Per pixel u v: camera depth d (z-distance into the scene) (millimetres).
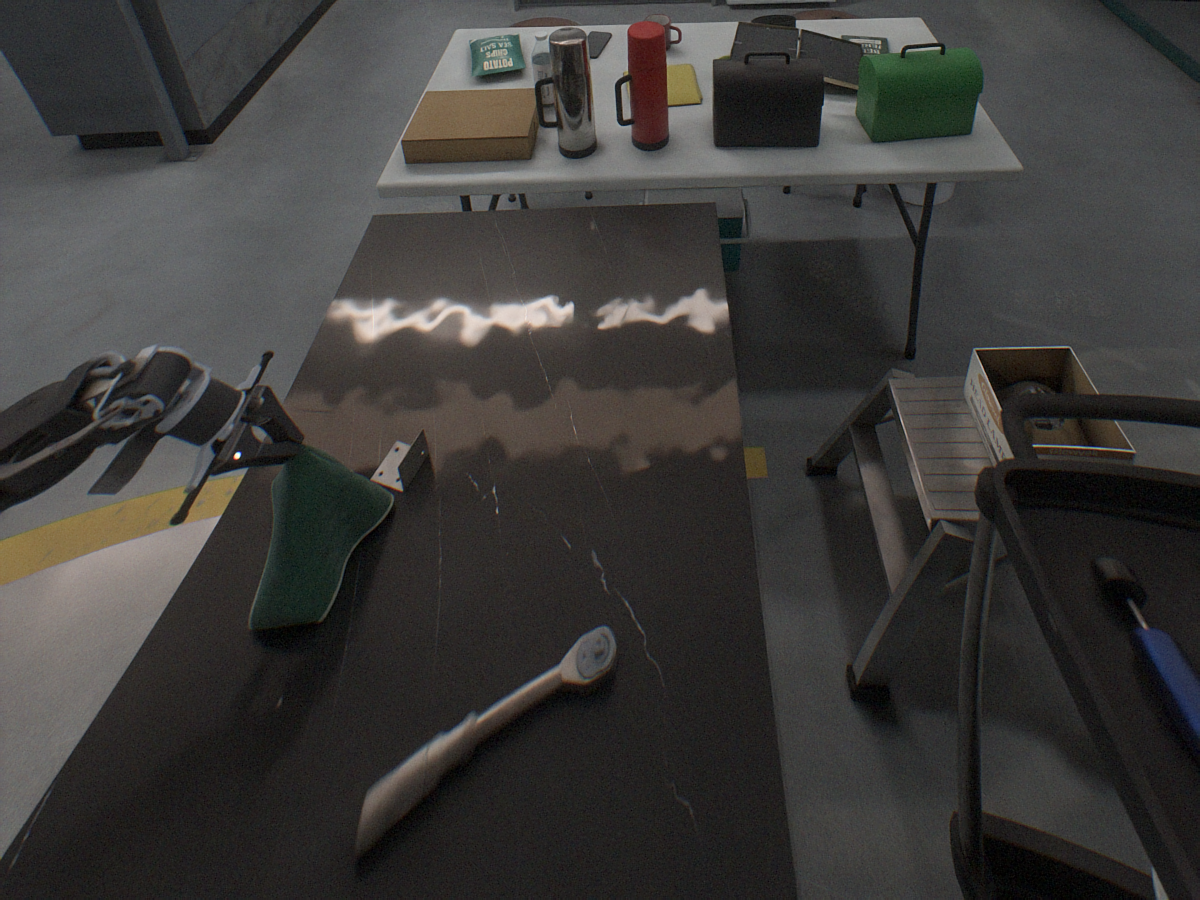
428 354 1325
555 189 1741
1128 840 1468
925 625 1598
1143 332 2196
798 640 1570
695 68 2151
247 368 2141
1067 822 1463
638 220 1612
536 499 1102
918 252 2004
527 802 883
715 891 848
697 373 1281
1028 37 3746
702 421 1204
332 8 4182
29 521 1902
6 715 1670
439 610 997
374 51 3742
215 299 2364
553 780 890
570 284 1460
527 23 2694
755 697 924
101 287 2438
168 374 890
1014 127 3083
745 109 1767
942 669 1553
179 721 974
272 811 913
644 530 1062
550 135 1878
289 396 1260
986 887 1281
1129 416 1049
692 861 857
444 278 1480
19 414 873
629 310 1402
